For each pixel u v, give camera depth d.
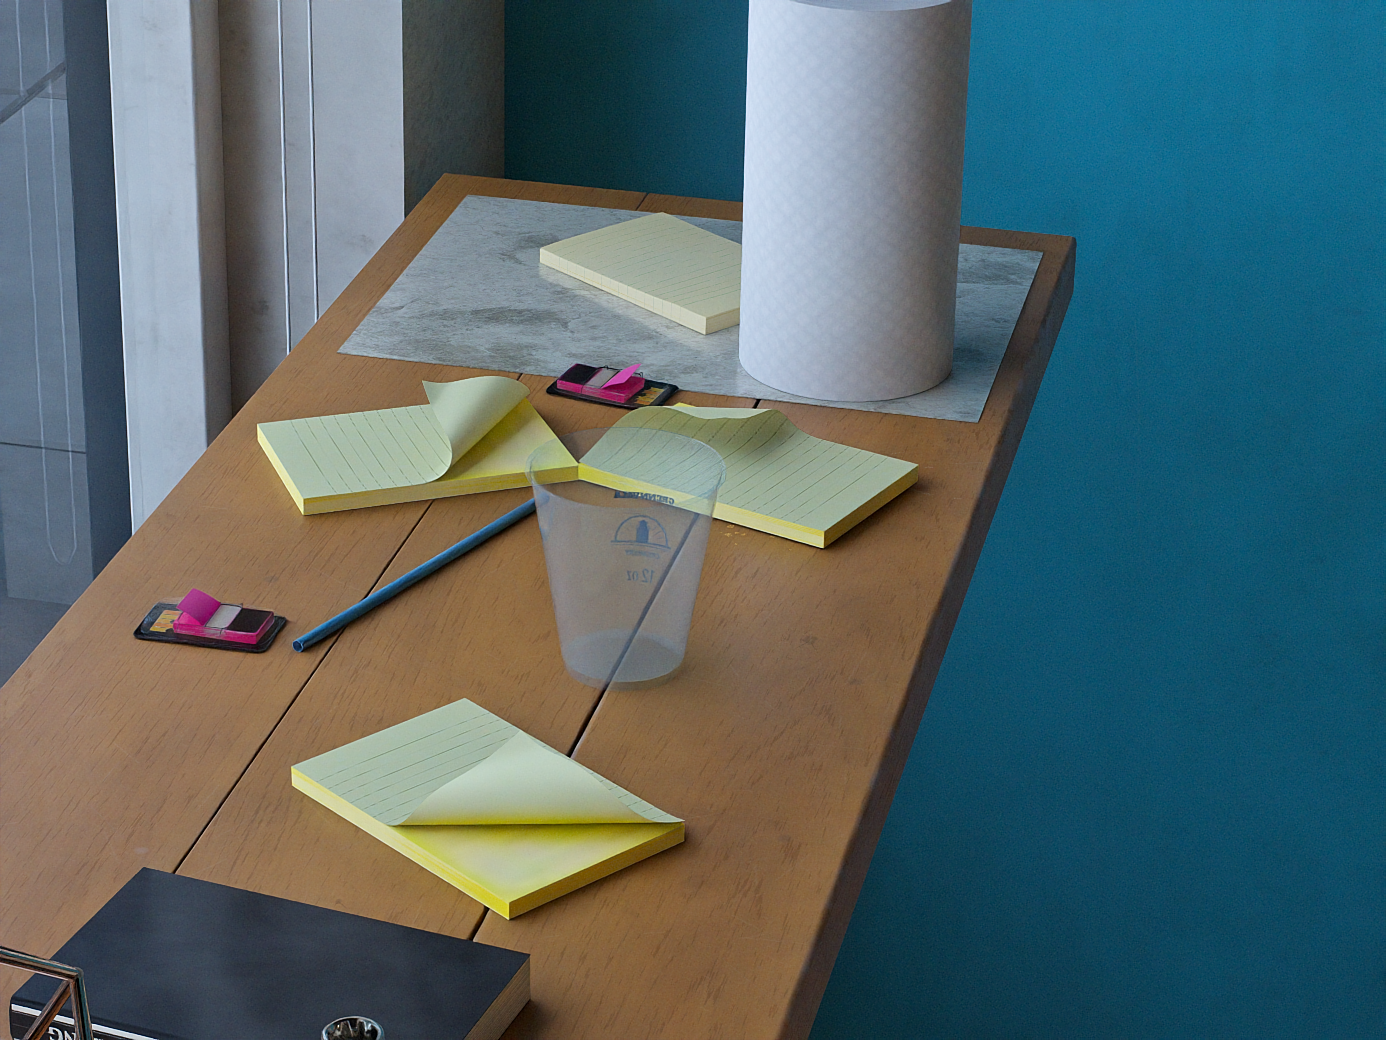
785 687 1.727
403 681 1.724
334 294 2.428
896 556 1.860
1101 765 2.731
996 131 2.541
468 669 1.736
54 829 1.590
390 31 2.340
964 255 2.253
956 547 1.872
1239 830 2.728
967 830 2.781
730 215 2.311
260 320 2.449
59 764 1.643
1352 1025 2.777
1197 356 2.577
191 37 2.319
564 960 1.502
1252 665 2.669
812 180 1.988
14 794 1.617
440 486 1.910
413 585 1.817
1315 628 2.645
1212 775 2.714
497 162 2.615
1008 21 2.505
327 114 2.375
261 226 2.419
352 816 1.599
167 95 2.339
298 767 1.625
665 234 2.244
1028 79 2.519
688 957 1.506
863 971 2.855
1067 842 2.766
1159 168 2.525
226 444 1.970
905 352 2.034
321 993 1.435
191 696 1.705
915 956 2.838
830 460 1.941
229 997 1.430
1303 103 2.483
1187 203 2.531
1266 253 2.534
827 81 1.961
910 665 1.750
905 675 1.741
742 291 2.069
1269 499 2.611
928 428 2.010
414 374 2.064
